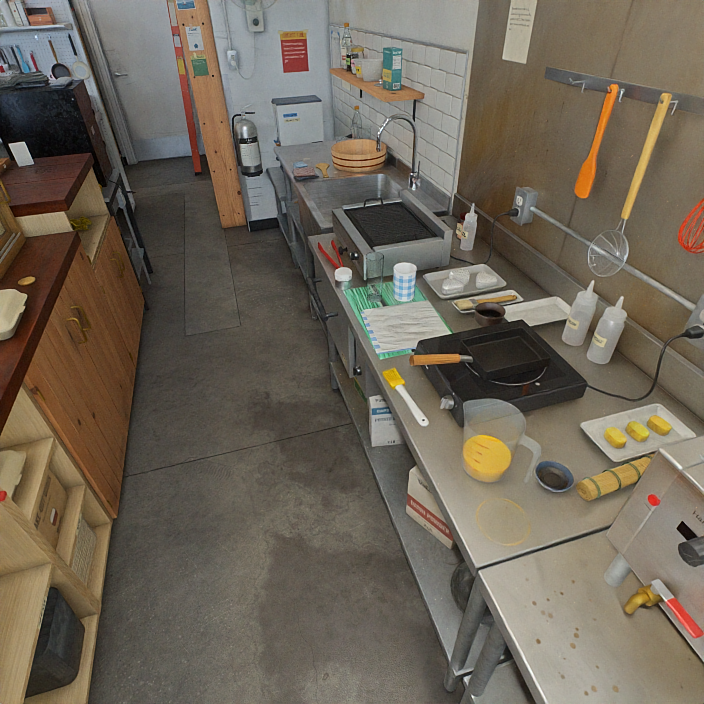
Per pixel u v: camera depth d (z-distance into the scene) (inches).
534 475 38.46
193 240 160.69
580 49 48.24
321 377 102.00
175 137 236.27
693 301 41.60
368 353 51.94
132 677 58.24
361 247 63.00
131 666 59.20
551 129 54.68
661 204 42.78
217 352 110.27
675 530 23.92
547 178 57.02
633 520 26.70
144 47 211.05
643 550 26.40
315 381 101.03
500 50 60.91
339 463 83.41
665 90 39.87
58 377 61.35
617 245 48.62
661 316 45.12
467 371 45.18
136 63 213.74
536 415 43.75
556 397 43.54
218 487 80.19
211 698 56.25
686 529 23.21
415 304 59.27
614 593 30.90
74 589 55.92
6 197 78.35
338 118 143.64
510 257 67.11
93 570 64.96
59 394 60.46
